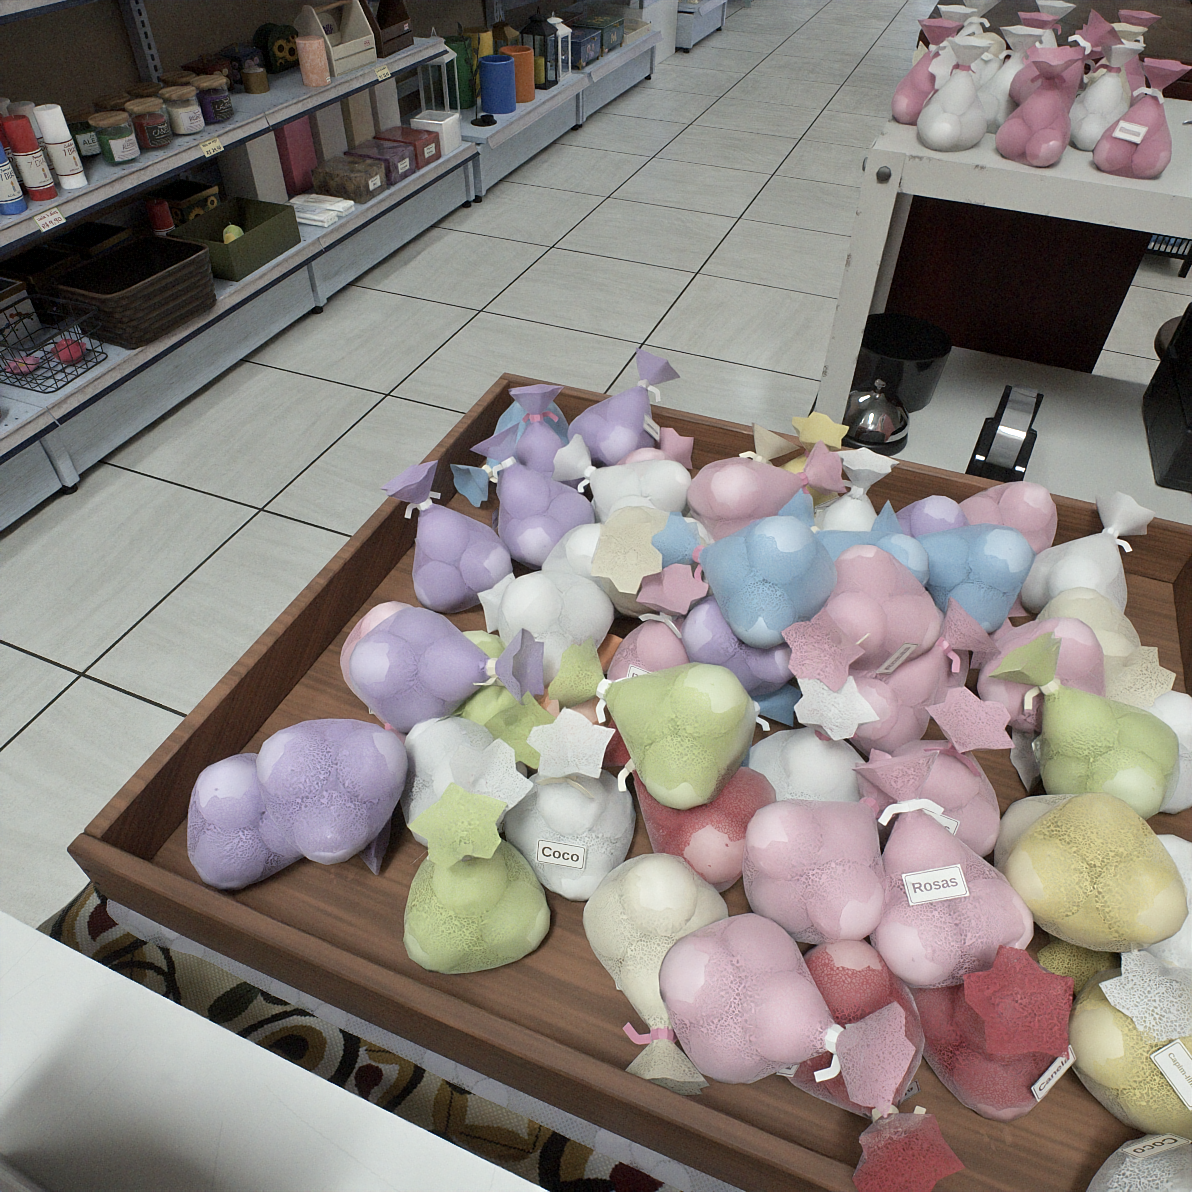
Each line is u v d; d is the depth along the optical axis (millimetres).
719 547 420
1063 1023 283
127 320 1824
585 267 2726
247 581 1675
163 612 1612
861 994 324
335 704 485
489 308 2515
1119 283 1003
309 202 2444
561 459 551
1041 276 1031
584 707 414
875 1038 299
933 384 972
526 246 2841
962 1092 332
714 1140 297
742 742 376
